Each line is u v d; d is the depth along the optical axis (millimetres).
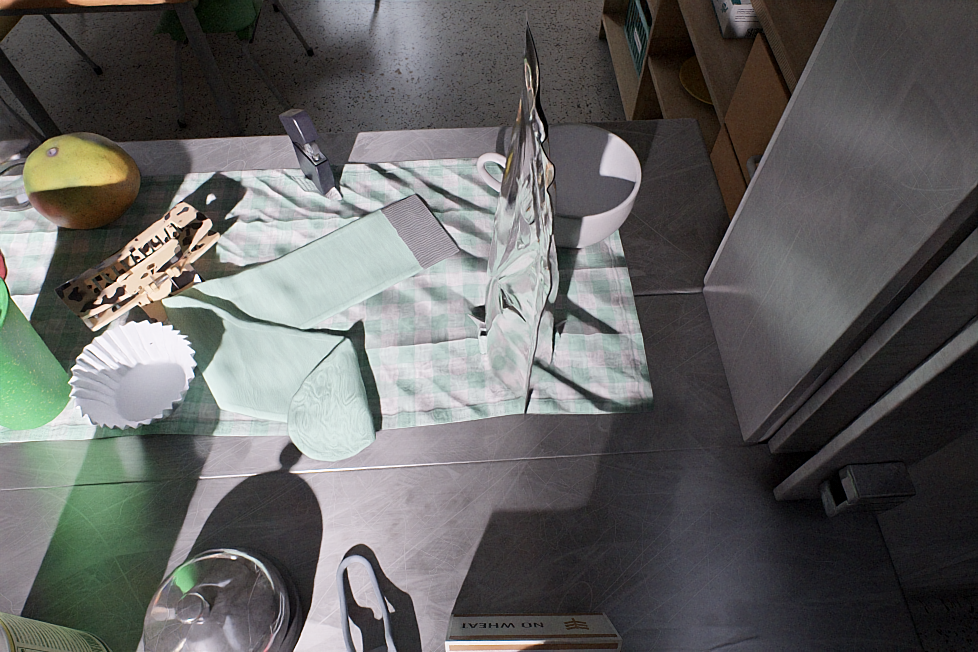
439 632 390
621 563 411
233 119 1758
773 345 400
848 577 407
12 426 439
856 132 305
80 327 495
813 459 379
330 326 497
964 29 238
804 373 365
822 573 408
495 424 458
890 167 283
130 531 420
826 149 331
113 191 512
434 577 406
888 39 280
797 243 365
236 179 573
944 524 719
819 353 348
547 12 2196
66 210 502
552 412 462
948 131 248
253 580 367
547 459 446
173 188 568
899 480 367
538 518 425
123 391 468
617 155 526
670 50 1597
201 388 470
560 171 555
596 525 423
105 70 2038
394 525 422
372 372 477
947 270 274
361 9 2201
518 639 345
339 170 576
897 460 372
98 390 453
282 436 453
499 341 425
